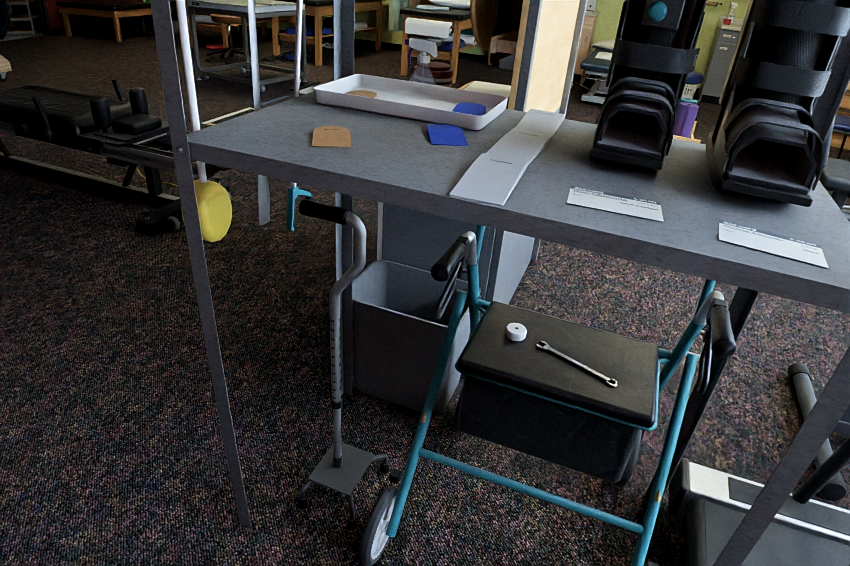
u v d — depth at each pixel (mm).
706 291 1081
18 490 1390
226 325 2081
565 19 1880
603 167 874
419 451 1298
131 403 1697
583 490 1540
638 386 1083
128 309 2121
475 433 1242
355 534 1374
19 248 2461
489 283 1740
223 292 2273
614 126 943
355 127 966
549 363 1127
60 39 7536
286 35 6673
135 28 8021
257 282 2358
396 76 6459
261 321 2120
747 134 763
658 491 1142
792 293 608
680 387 1183
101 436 1573
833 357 2177
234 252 2568
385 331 1632
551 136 969
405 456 1604
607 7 6872
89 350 1895
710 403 1891
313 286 2363
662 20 847
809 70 777
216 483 1471
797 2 744
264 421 1679
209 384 1799
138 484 1445
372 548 1271
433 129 958
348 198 1438
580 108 5720
